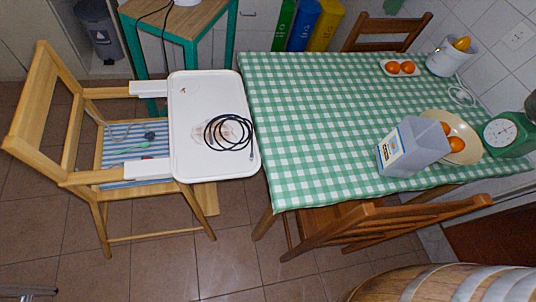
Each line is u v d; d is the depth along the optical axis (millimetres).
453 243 1620
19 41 1446
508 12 1067
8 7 1294
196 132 852
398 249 1540
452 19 1281
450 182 927
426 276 798
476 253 1610
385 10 1634
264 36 1802
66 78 800
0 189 1356
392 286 869
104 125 1023
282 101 984
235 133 875
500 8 1091
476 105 1168
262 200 1564
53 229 1299
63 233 1298
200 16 1010
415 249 1558
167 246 1345
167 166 767
